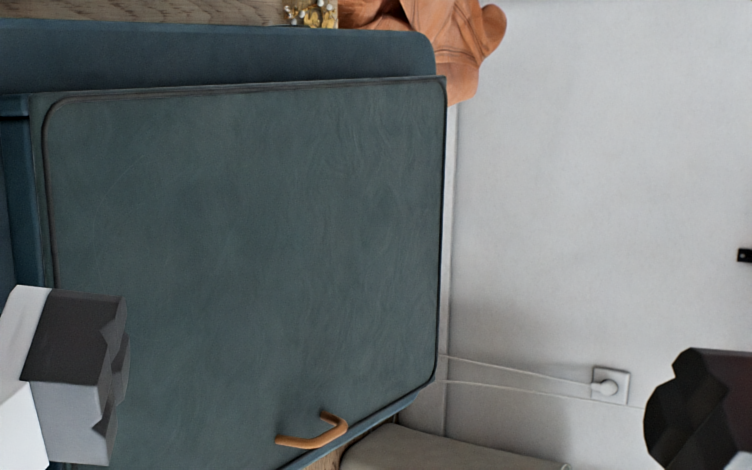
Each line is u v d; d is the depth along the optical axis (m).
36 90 0.452
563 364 2.004
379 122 0.649
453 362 2.210
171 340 0.513
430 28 1.188
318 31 0.632
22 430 0.099
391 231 0.690
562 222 1.928
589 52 1.804
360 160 0.638
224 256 0.537
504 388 2.015
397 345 0.729
